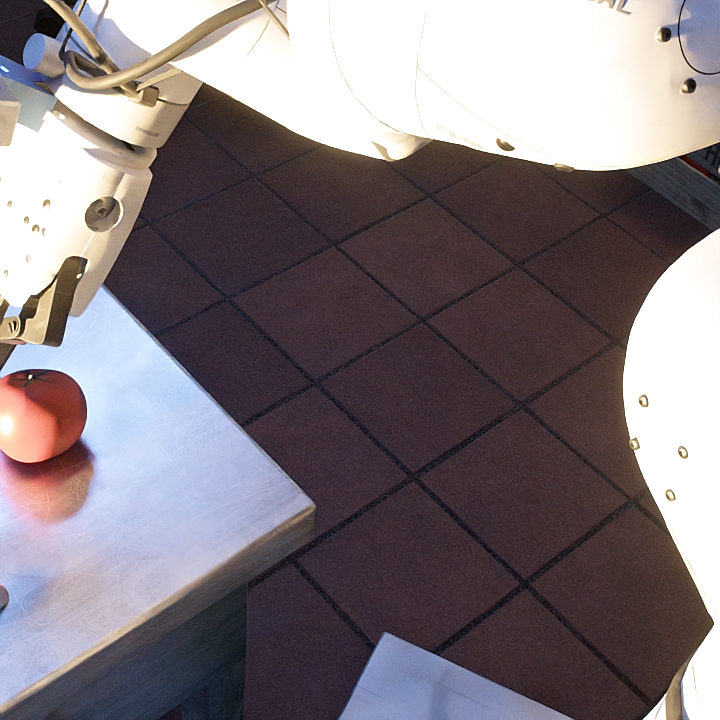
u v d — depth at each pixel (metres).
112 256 0.643
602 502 1.895
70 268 0.635
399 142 0.465
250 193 2.337
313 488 1.865
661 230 2.370
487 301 2.187
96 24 0.585
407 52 0.344
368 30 0.360
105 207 0.621
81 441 0.791
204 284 2.154
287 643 1.678
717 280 0.251
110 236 0.631
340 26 0.375
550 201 2.401
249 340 2.069
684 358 0.247
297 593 1.734
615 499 1.902
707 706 0.330
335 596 1.737
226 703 0.966
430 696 0.826
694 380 0.244
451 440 1.955
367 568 1.774
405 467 1.912
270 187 2.357
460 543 1.819
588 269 2.271
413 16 0.336
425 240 2.288
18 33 2.642
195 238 2.235
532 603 1.757
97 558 0.731
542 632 1.725
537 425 1.994
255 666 1.650
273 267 2.199
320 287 2.174
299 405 1.978
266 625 1.694
